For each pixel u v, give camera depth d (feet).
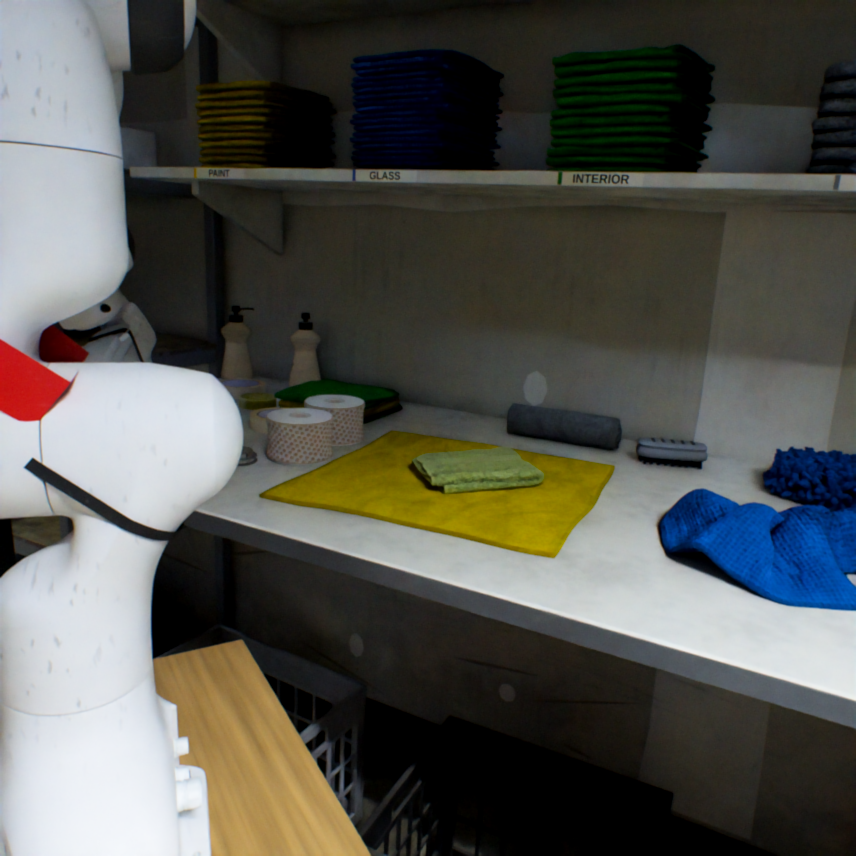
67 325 3.127
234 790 2.150
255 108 4.279
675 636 2.255
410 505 3.191
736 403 4.208
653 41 4.001
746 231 3.990
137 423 1.617
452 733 4.624
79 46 1.448
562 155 3.580
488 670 5.430
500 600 2.449
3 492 1.571
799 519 2.741
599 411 4.600
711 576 2.686
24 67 1.381
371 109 3.942
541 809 5.397
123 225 1.622
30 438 1.551
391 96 3.868
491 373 4.889
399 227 4.970
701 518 2.945
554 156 3.640
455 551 2.778
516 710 5.391
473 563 2.684
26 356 1.503
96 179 1.511
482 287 4.784
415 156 3.857
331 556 2.755
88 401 1.602
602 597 2.479
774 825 4.660
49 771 1.717
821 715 2.041
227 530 2.986
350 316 5.312
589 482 3.622
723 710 4.648
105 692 1.772
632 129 3.346
